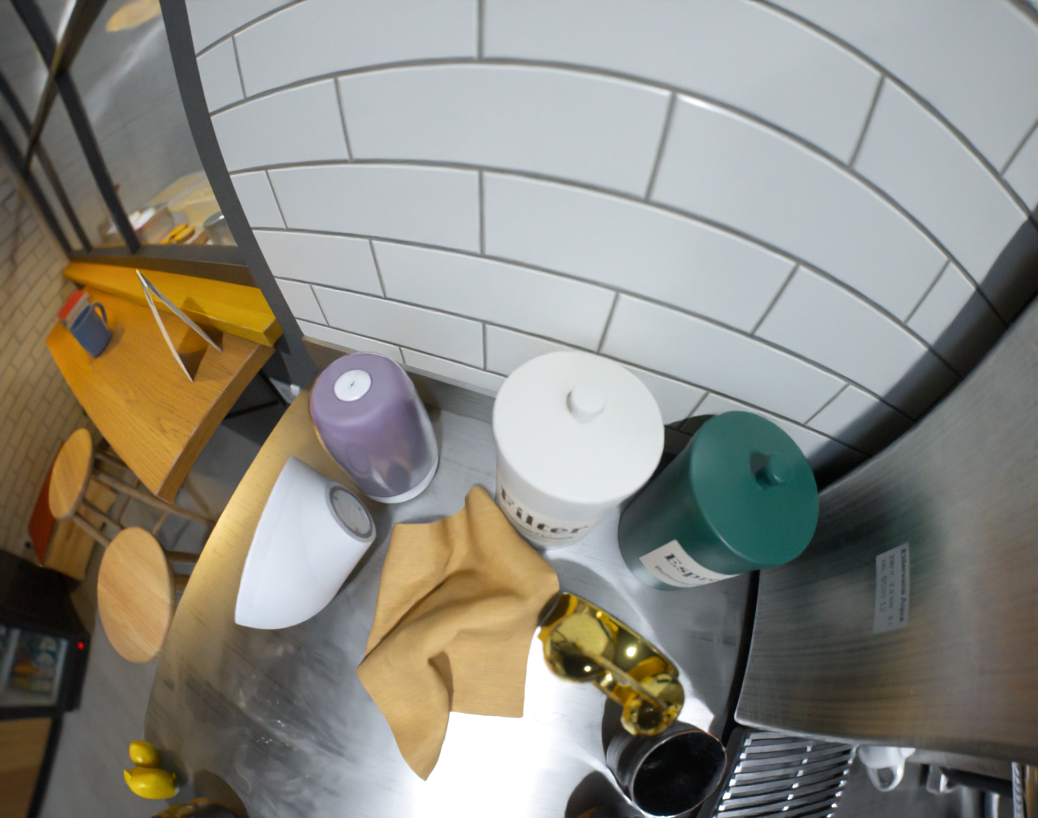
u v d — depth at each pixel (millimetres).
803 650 197
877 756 122
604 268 217
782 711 178
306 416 424
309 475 266
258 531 204
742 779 176
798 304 176
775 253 160
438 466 395
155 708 195
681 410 300
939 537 105
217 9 80
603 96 131
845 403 213
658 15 84
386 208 229
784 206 136
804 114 92
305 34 117
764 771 175
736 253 172
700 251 181
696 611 312
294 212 253
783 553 184
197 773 163
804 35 57
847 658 145
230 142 196
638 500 325
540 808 206
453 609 253
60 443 918
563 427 229
